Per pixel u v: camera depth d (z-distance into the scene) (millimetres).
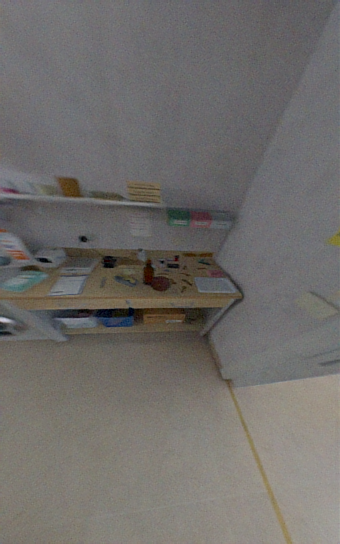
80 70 541
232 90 599
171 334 1485
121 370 1167
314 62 539
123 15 469
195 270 1109
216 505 694
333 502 722
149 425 910
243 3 466
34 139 672
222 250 1214
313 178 537
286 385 1155
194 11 471
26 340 1327
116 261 1132
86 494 695
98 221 994
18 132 652
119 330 1292
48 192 705
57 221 976
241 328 948
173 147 724
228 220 970
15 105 594
